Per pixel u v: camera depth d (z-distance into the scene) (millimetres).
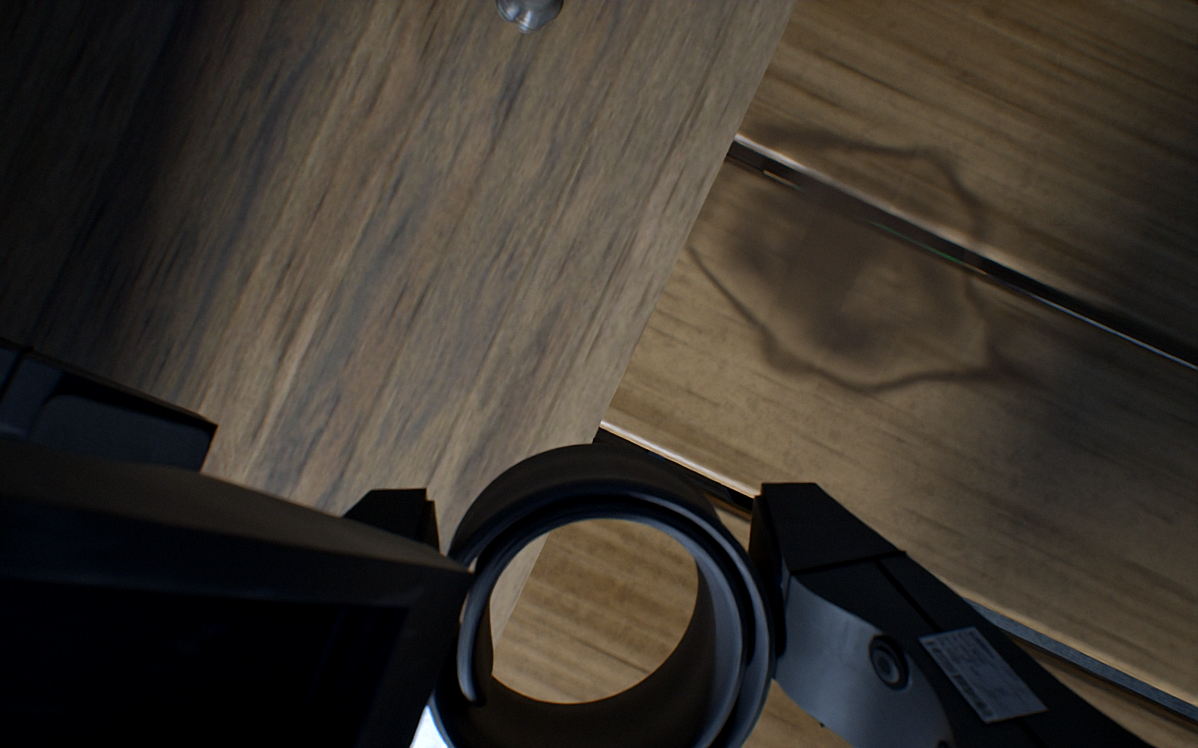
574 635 252
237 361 249
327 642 77
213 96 247
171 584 51
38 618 55
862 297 250
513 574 250
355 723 75
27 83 247
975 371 251
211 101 247
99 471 56
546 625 252
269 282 248
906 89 250
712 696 135
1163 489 252
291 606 72
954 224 250
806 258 250
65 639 57
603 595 252
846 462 251
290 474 249
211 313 248
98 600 58
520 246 249
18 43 247
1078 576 252
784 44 249
